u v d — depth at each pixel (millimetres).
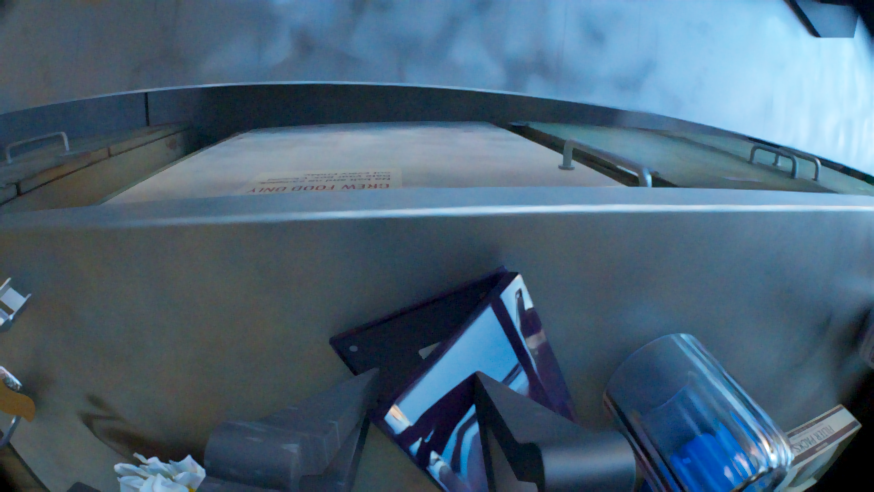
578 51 258
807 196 199
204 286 162
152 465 170
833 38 255
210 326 170
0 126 845
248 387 183
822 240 188
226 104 940
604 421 215
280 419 98
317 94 957
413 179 413
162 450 199
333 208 161
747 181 422
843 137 298
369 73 254
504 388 126
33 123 868
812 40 256
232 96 935
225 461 72
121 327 167
